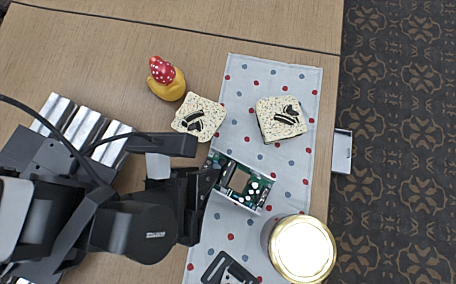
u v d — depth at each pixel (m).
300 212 0.471
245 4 0.582
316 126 0.513
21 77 0.529
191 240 0.373
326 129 0.513
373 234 1.168
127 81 0.531
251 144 0.498
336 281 1.117
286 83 0.535
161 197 0.363
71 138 0.459
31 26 0.559
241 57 0.548
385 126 1.298
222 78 0.536
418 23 1.456
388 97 1.337
